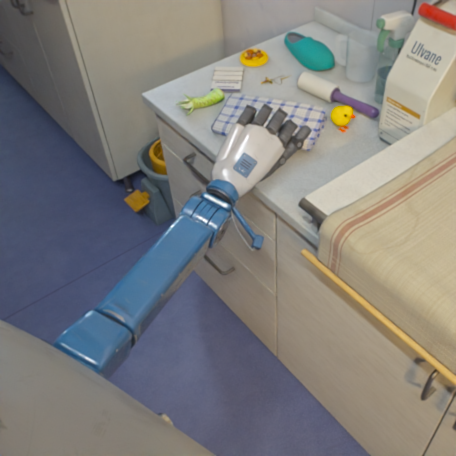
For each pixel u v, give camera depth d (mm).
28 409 124
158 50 1966
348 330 1196
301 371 1549
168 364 1762
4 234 2168
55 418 125
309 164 1197
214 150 1237
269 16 1834
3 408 122
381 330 1083
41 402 128
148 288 854
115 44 1844
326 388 1463
